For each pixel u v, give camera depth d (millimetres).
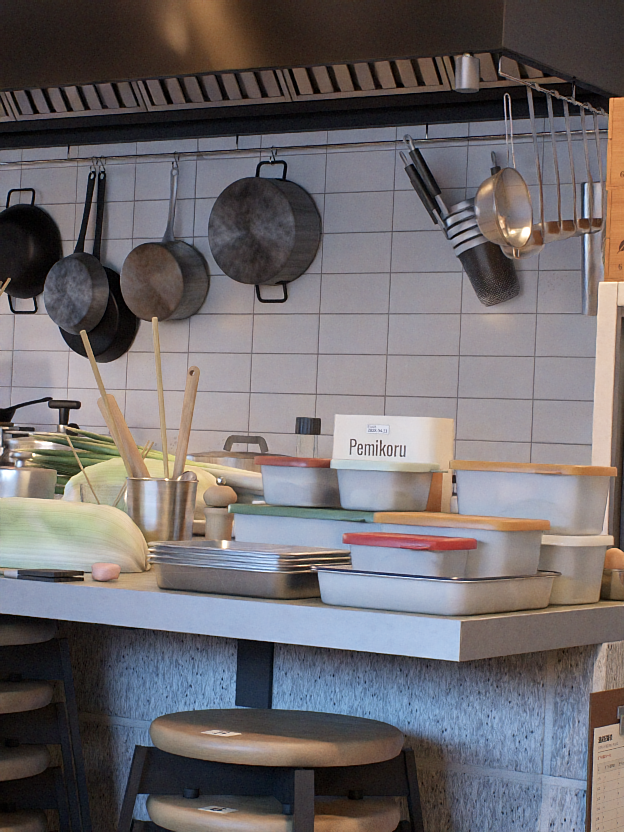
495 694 2327
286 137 5117
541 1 4059
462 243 4685
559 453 4670
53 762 2681
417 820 2241
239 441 4709
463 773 2347
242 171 5187
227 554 2175
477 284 4747
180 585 2216
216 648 2543
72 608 2247
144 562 2527
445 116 4819
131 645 2616
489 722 2330
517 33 3977
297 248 4972
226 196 5053
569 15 4166
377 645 2031
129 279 5220
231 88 5035
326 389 5024
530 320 4723
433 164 4881
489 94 4677
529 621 2104
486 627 2025
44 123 5407
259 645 2498
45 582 2270
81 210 5473
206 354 5228
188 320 5263
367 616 2039
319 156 5061
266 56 4231
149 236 5344
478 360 4794
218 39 4301
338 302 5014
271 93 4985
